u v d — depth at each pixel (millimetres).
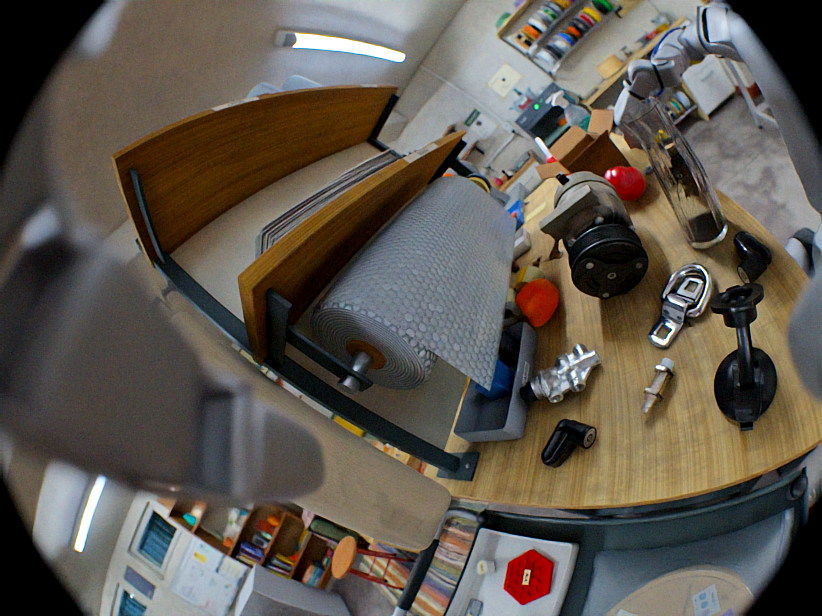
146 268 655
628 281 290
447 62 1689
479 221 441
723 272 155
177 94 416
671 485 122
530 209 918
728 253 151
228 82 582
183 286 298
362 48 945
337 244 330
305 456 51
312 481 51
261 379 198
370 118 659
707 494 273
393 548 1487
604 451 215
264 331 260
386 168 329
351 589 1387
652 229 303
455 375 528
